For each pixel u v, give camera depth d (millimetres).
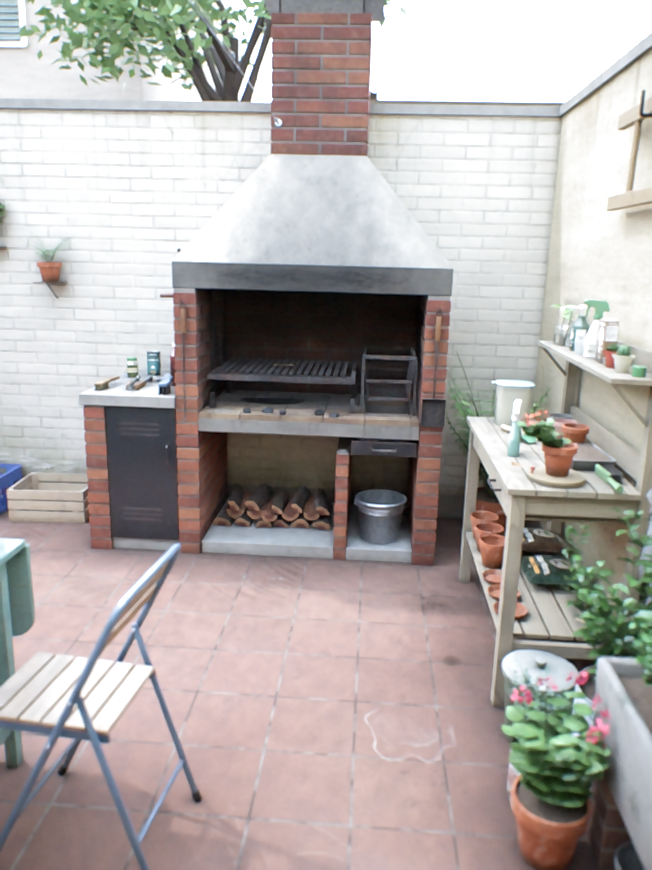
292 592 3505
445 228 4138
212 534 4016
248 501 4136
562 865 1926
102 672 2014
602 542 2993
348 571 3755
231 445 4542
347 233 3543
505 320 4242
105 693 1920
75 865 1920
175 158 4141
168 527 3898
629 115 2678
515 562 2506
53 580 3564
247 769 2294
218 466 4297
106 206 4232
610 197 2846
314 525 4108
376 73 6826
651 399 2358
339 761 2341
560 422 3110
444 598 3484
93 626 3139
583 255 3434
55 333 4439
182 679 2767
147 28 5425
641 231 2695
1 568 2119
